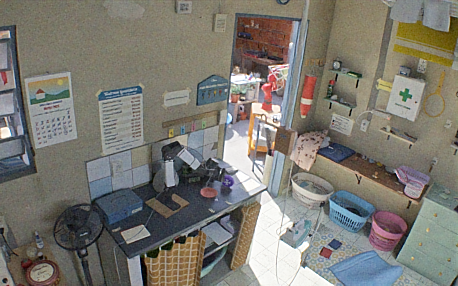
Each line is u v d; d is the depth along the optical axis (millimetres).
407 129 2880
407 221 3078
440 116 2606
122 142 1949
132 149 2023
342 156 3170
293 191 3834
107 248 1913
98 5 1503
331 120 3514
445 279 2462
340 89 3331
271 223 3306
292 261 2814
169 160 1853
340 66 3183
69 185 1782
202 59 2158
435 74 2547
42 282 1382
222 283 2516
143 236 1727
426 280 2613
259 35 8148
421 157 2832
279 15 2547
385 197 3223
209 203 2098
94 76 1652
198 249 2049
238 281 2552
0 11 1168
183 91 2147
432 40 1874
